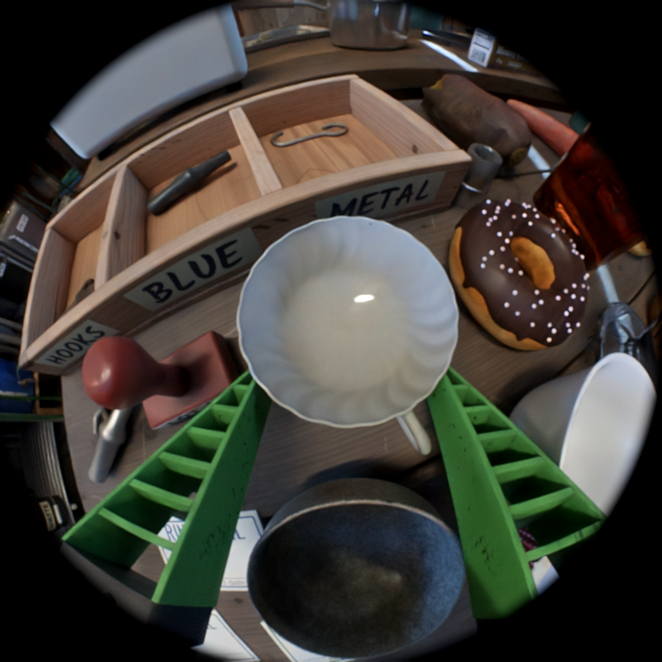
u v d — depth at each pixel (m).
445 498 0.104
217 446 0.069
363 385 0.112
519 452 0.054
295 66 0.212
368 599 0.076
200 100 0.204
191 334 0.143
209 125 0.152
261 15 0.948
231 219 0.103
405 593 0.073
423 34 0.276
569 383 0.064
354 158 0.163
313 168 0.163
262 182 0.110
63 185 1.006
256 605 0.057
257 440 0.088
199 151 0.172
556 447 0.053
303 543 0.094
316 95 0.159
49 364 0.117
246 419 0.079
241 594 0.094
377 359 0.119
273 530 0.068
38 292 0.124
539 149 0.176
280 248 0.108
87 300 0.102
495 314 0.101
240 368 0.135
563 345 0.118
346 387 0.112
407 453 0.114
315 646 0.050
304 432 0.122
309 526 0.097
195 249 0.106
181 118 0.192
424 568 0.077
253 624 0.086
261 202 0.104
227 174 0.172
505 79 0.205
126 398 0.067
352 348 0.123
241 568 0.099
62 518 0.511
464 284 0.111
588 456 0.075
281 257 0.111
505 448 0.059
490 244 0.099
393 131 0.145
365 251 0.118
